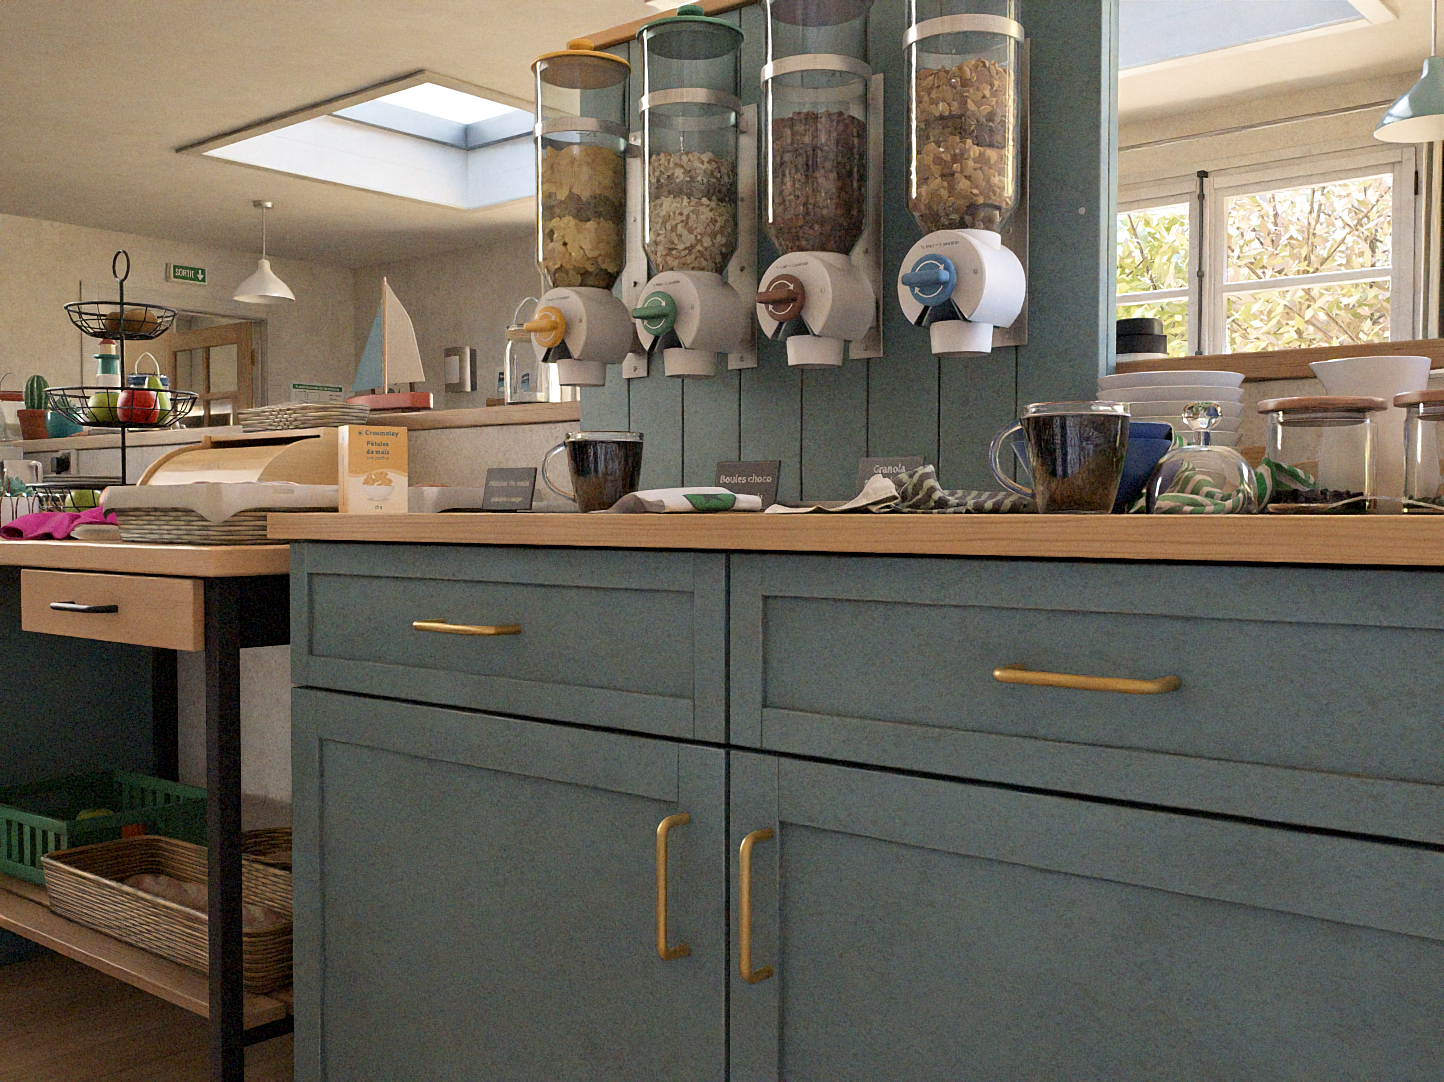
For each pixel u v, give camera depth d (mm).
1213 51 4722
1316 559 890
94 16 4442
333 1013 1645
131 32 4590
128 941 2007
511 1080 1443
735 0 1814
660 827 1243
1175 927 982
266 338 8584
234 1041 1713
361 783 1598
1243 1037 953
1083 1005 1029
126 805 2697
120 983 2617
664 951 1244
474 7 4359
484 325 8242
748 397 1834
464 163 7209
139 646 2886
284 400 8689
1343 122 5133
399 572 1532
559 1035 1394
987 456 1608
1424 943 879
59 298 7621
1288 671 928
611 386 1995
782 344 1796
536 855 1410
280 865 2212
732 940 1236
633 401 1968
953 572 1083
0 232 7379
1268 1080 943
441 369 8508
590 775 1347
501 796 1442
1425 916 871
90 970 2691
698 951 1263
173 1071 2207
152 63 4907
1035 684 1002
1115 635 1006
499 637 1439
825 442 1755
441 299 8492
